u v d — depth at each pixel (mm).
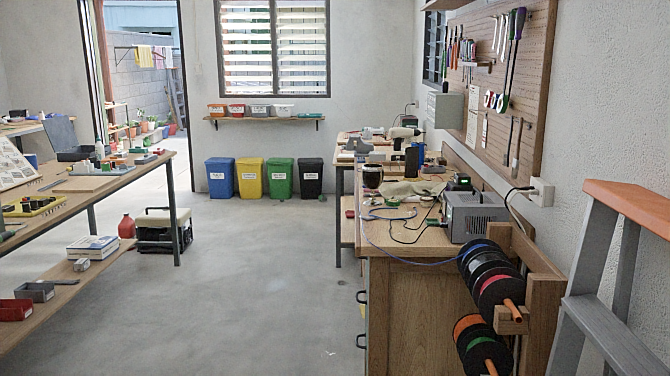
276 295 3386
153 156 3364
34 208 2283
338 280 3605
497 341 1623
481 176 2482
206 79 5591
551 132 1614
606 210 1120
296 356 2706
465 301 1895
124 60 8495
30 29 5516
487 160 2283
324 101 5613
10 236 1953
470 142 2601
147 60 8590
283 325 3013
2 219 1987
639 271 1123
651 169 1080
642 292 1112
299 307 3225
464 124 2758
